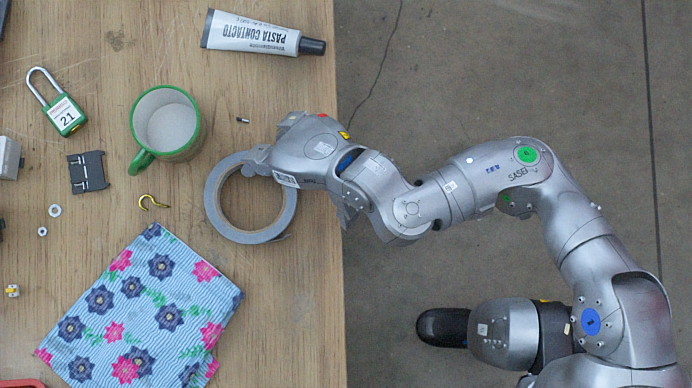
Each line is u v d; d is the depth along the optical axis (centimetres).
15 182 145.4
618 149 226.6
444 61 228.3
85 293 143.6
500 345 155.5
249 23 145.7
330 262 144.4
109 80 146.7
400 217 117.1
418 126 227.0
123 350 141.0
